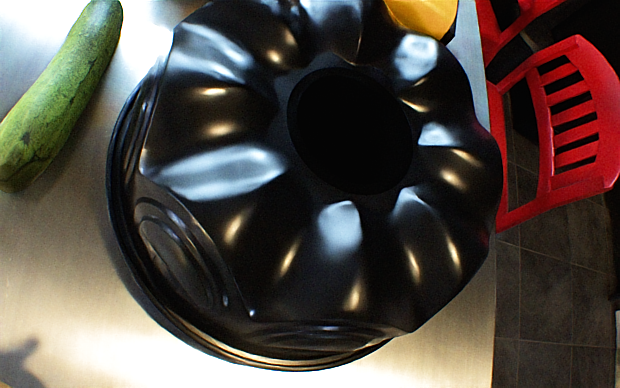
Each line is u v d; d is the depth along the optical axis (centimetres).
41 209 26.2
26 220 25.5
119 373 25.2
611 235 191.9
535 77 99.4
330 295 20.4
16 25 28.6
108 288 26.7
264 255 20.2
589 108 86.2
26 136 22.9
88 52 26.8
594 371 158.8
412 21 35.2
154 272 24.8
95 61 27.3
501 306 145.5
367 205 23.9
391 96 27.1
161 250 21.7
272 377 29.4
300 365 28.0
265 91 22.9
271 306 20.5
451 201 26.1
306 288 20.6
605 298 175.4
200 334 26.2
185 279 21.5
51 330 24.2
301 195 22.2
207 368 27.8
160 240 21.1
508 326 144.3
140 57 32.6
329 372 31.1
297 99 24.1
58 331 24.4
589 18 145.1
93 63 27.2
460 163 26.7
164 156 20.4
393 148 27.0
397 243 23.6
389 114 27.1
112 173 26.9
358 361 32.3
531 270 157.4
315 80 25.0
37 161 23.7
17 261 24.4
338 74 25.9
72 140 28.5
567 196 79.7
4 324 22.8
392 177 25.1
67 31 30.5
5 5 28.5
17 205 25.4
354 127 29.3
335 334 21.9
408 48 28.8
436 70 28.0
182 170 20.2
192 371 27.3
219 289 20.4
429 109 27.9
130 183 23.1
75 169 28.0
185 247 20.2
